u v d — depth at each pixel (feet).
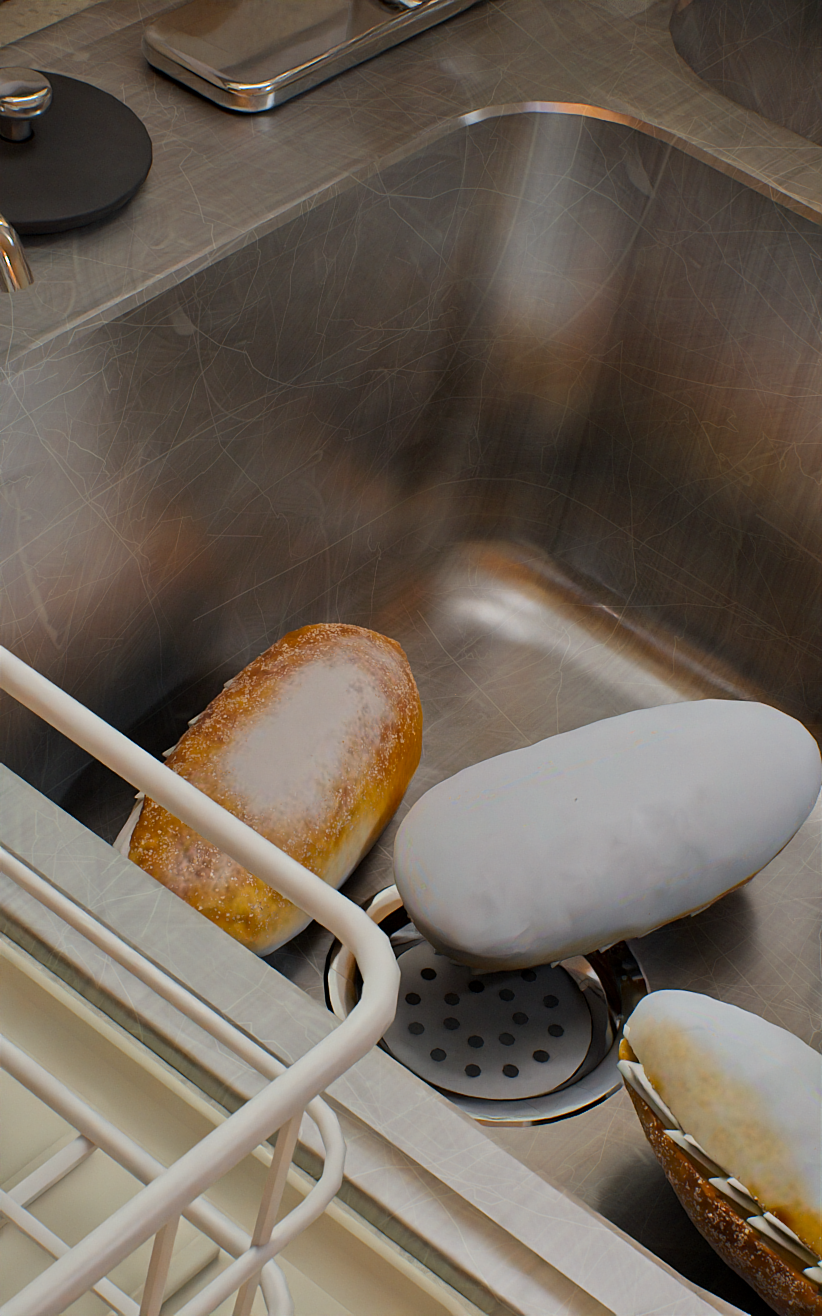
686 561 3.226
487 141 3.004
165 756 2.910
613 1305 1.875
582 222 3.088
